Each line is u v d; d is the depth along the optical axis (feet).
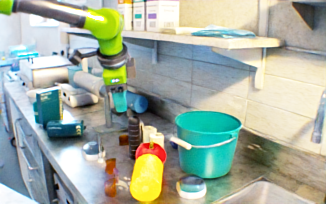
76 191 2.795
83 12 1.705
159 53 4.640
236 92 3.491
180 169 3.159
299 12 2.324
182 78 4.277
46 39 10.209
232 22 3.339
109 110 4.147
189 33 2.940
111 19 1.769
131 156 3.355
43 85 6.216
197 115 3.400
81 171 3.068
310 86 2.691
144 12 3.499
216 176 2.968
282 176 2.992
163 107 4.677
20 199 2.365
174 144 3.598
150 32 3.267
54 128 3.873
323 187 2.649
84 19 1.717
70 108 5.206
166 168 3.178
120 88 2.134
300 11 2.331
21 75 6.734
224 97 3.667
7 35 14.160
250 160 3.359
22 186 7.840
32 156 5.175
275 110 3.077
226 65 3.545
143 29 3.563
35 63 6.563
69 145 3.692
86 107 5.275
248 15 3.135
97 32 1.807
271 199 2.886
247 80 3.324
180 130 2.949
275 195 2.838
